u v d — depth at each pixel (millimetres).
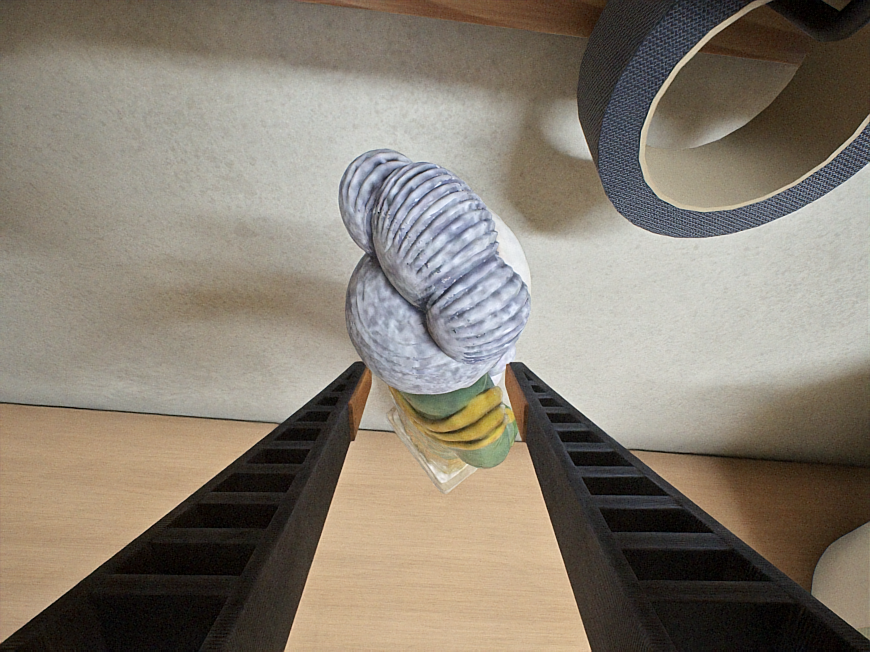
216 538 59
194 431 490
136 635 52
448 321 70
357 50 217
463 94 231
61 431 475
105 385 461
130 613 51
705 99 229
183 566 59
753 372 409
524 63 219
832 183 177
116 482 447
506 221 290
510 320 68
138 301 361
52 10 208
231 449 481
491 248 68
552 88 227
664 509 65
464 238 65
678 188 194
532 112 237
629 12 153
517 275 71
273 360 418
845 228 287
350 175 77
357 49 217
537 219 289
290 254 318
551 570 435
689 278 323
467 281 67
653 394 442
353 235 83
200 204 288
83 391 472
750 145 198
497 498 476
